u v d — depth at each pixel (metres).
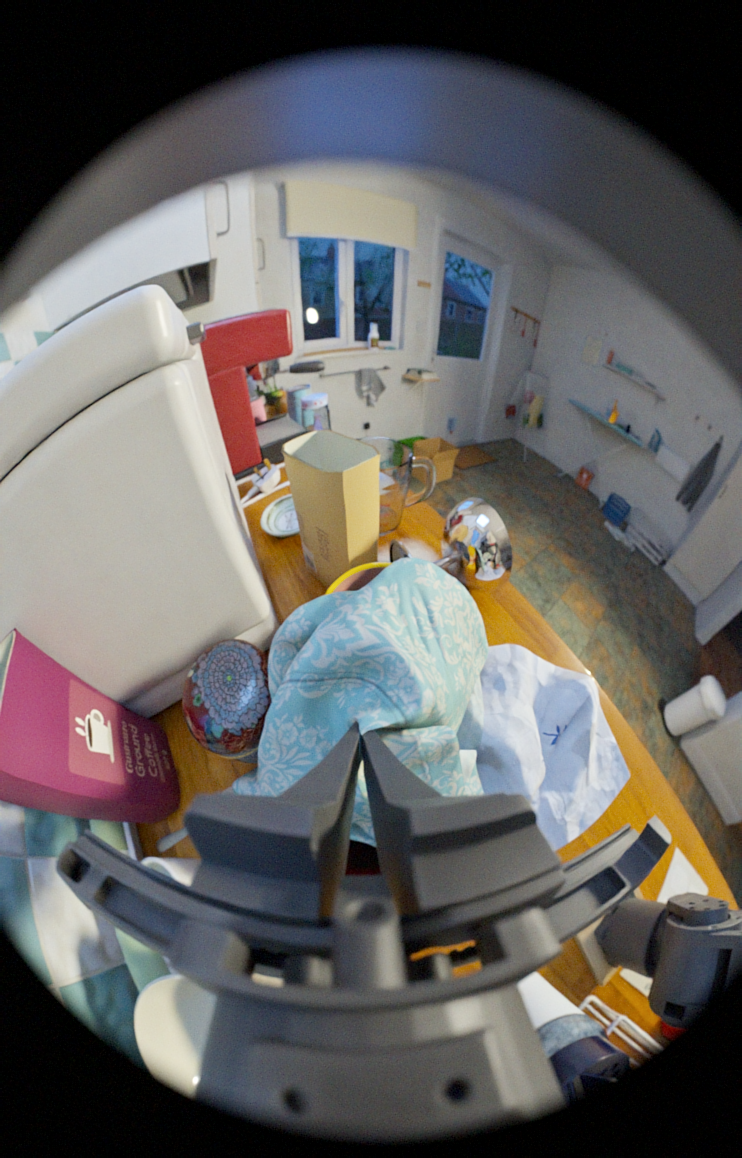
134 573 0.112
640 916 0.060
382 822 0.062
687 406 1.099
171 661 0.169
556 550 1.784
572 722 0.197
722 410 0.778
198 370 0.152
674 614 1.459
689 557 1.468
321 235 0.744
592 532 2.004
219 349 0.274
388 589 0.149
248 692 0.141
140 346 0.053
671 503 1.665
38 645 0.070
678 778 0.727
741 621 1.430
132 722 0.142
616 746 0.191
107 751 0.098
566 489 2.460
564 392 2.271
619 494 2.231
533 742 0.171
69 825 0.075
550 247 1.078
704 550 1.293
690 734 0.799
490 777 0.174
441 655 0.148
